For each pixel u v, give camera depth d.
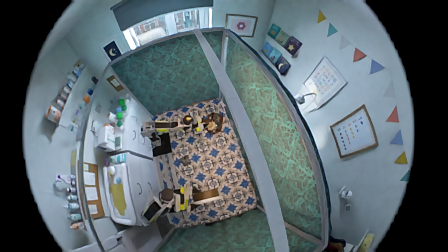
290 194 0.443
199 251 0.432
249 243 0.422
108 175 0.871
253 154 0.243
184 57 0.731
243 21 0.895
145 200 1.048
